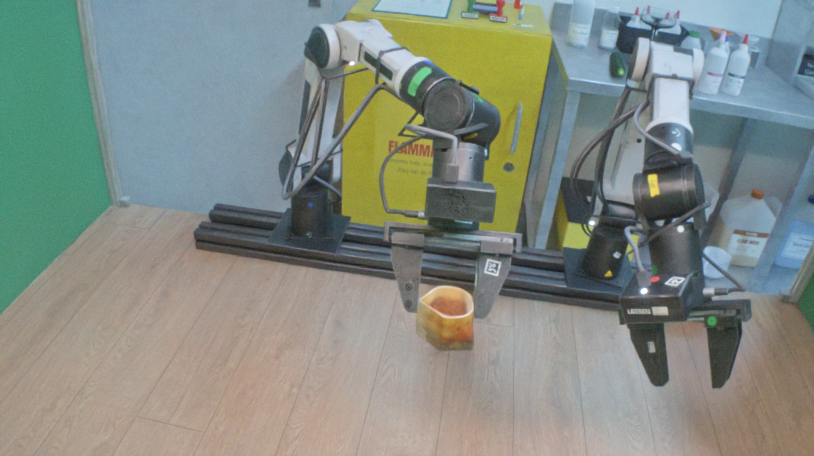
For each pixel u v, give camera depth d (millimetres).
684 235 621
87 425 752
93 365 843
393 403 836
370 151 1881
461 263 1065
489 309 633
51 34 936
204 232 1087
